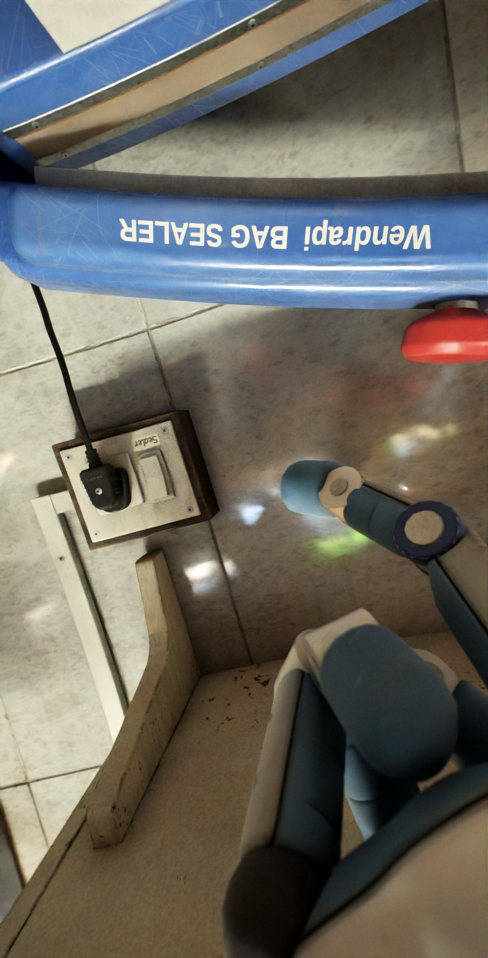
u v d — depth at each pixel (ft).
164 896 0.942
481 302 0.968
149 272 1.000
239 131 1.369
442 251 0.885
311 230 0.909
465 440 1.427
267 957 0.247
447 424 1.425
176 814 1.117
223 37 0.928
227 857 0.974
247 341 1.464
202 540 1.611
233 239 0.932
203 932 0.859
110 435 1.444
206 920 0.875
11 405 1.617
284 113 1.346
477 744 0.402
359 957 0.225
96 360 1.546
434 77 1.287
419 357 0.995
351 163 1.343
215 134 1.379
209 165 1.394
